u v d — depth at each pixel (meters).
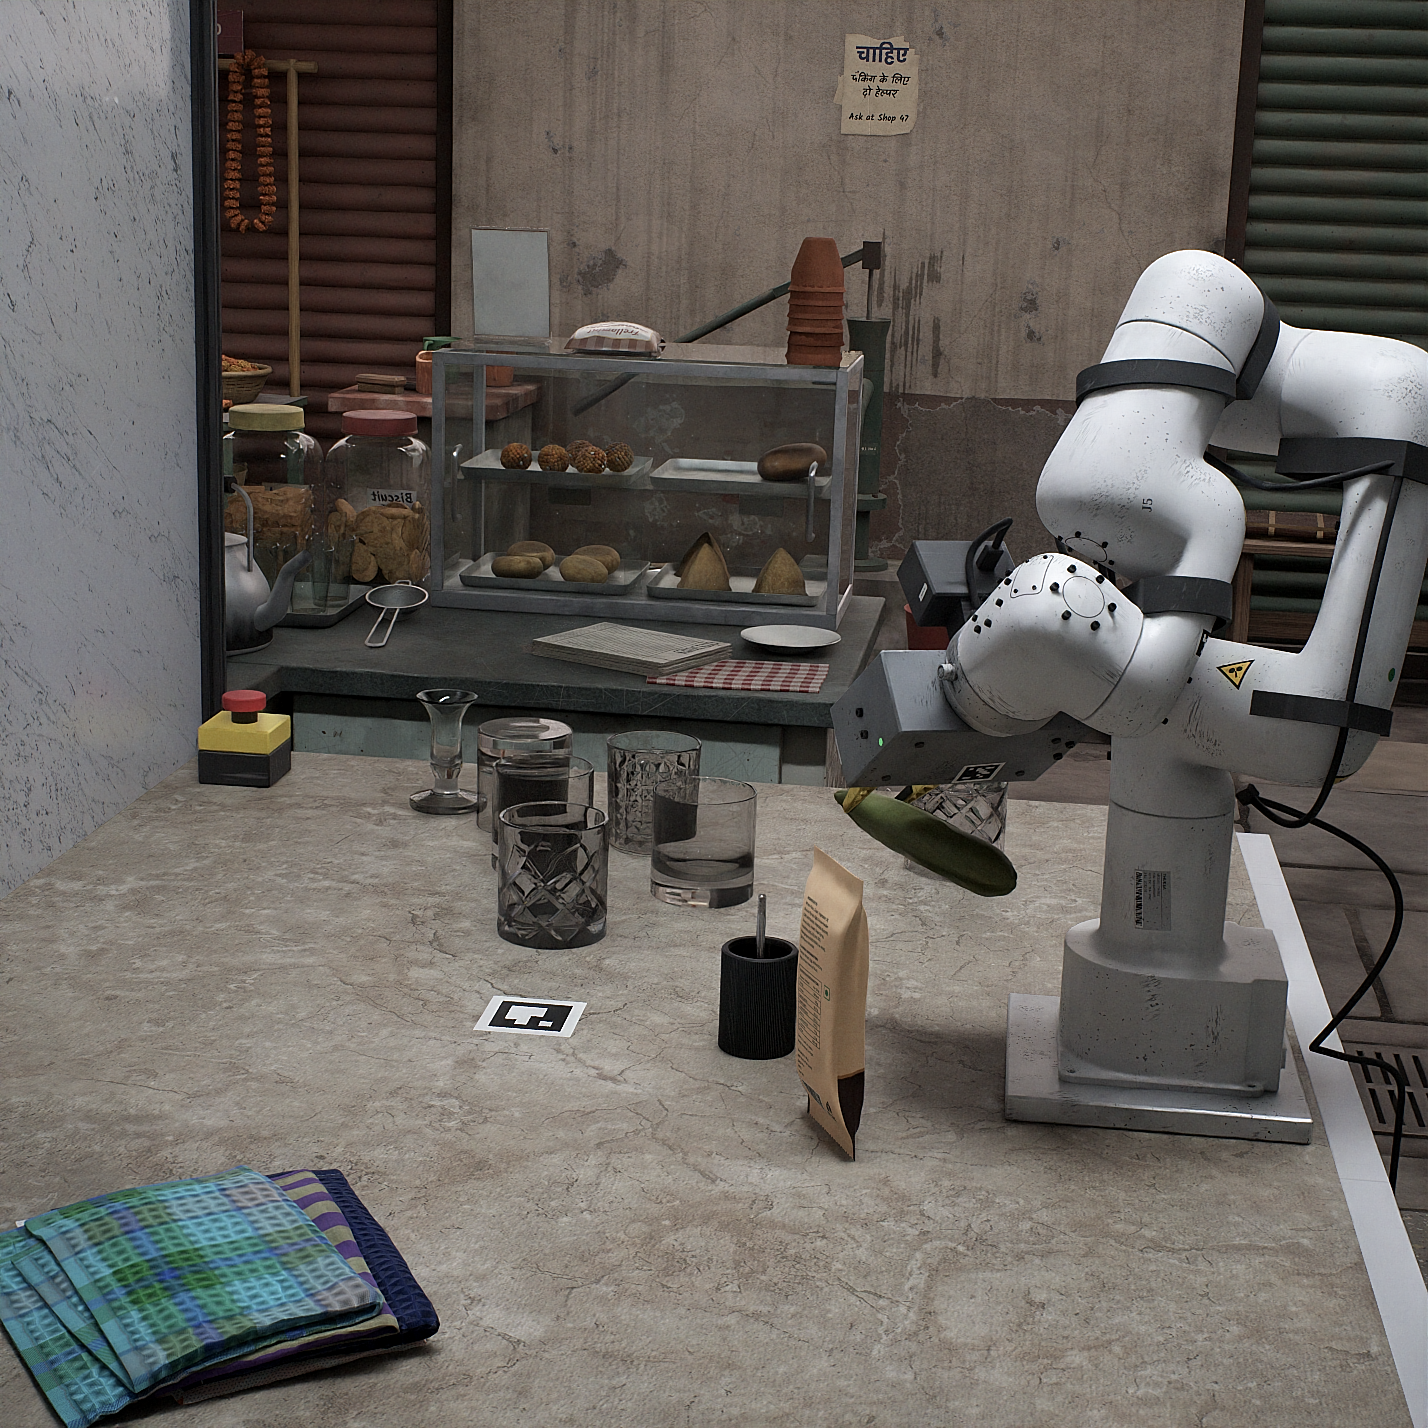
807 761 2.729
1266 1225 1.376
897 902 1.933
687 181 6.790
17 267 1.822
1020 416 6.803
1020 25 6.560
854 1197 1.394
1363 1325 1.263
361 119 6.943
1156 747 1.503
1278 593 6.883
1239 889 1.997
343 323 7.093
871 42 6.626
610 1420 1.145
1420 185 6.555
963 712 1.446
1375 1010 4.207
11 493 1.837
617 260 6.871
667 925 1.859
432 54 6.887
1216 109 6.534
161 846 2.015
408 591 3.208
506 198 6.877
